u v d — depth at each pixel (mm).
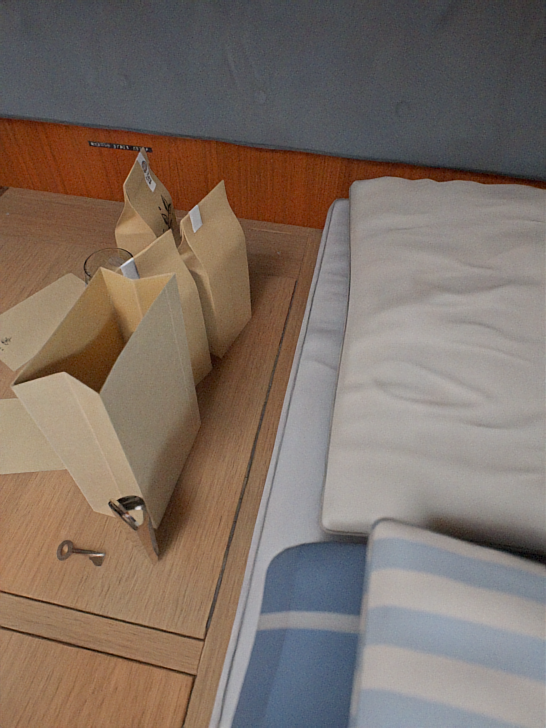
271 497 536
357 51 725
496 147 793
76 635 549
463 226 679
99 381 572
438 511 454
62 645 543
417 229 682
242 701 320
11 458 682
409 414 495
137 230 727
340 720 282
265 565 488
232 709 414
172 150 961
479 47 691
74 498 649
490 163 820
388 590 272
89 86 852
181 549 610
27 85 874
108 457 530
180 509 642
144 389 504
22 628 553
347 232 825
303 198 983
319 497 525
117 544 613
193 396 660
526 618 242
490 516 451
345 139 835
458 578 266
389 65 731
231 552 608
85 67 828
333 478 490
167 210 774
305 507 519
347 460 491
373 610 275
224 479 669
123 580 586
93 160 1015
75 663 533
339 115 802
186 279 641
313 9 696
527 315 556
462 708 216
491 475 460
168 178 1011
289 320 858
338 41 720
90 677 525
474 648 237
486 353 527
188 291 647
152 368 514
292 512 518
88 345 528
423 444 480
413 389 508
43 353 451
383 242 674
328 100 788
